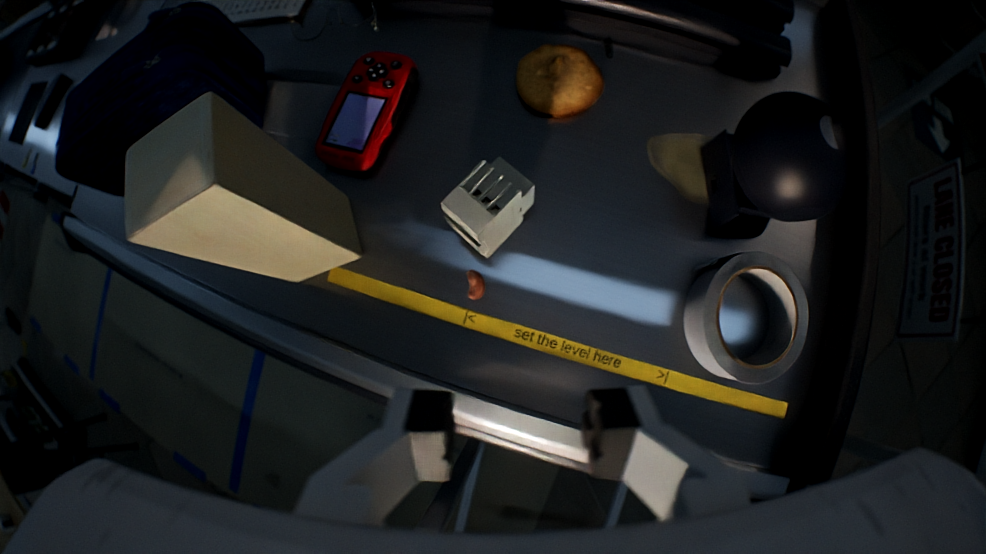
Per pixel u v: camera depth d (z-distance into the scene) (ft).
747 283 1.075
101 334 4.784
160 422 4.424
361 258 1.247
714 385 1.056
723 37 1.051
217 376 4.345
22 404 4.190
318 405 4.116
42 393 4.754
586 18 1.225
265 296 1.282
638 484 0.275
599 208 1.165
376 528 0.178
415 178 1.253
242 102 1.153
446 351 1.178
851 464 3.146
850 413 0.825
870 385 3.227
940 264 1.593
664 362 1.088
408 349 1.194
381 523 0.232
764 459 0.999
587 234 1.161
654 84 1.184
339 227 1.109
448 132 1.257
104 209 1.486
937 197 1.667
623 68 1.204
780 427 1.003
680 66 1.178
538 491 3.701
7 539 1.938
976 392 2.745
